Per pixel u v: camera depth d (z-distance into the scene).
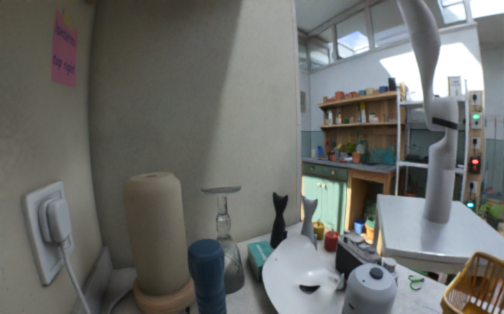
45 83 0.135
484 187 1.956
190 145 0.387
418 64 0.388
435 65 0.353
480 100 0.815
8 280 0.064
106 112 0.296
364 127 2.197
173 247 0.249
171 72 0.351
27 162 0.109
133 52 0.307
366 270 0.187
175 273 0.251
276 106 0.484
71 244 0.175
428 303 0.195
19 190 0.095
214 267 0.130
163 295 0.239
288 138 0.513
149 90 0.334
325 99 2.713
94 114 0.284
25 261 0.090
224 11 0.389
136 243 0.226
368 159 2.052
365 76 2.110
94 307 0.196
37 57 0.112
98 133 0.292
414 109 1.573
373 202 2.032
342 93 2.345
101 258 0.269
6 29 0.059
